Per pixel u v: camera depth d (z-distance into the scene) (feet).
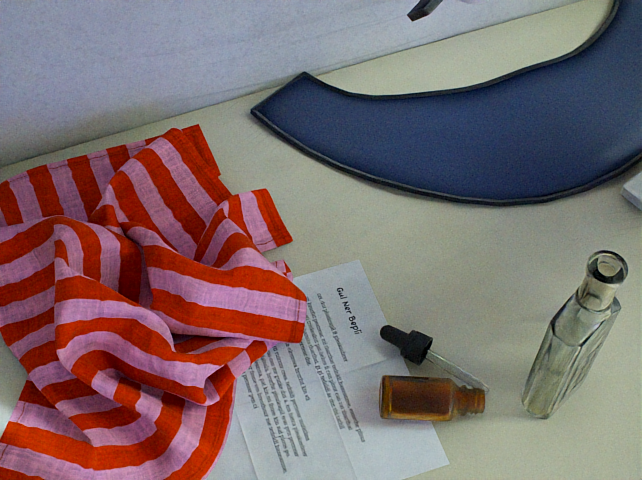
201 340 2.079
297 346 2.126
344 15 2.490
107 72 2.326
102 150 2.453
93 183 2.391
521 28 2.740
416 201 2.368
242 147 2.468
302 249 2.281
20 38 2.143
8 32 2.117
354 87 2.596
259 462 1.966
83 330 1.981
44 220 2.156
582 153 2.436
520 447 1.989
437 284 2.226
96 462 1.917
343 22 2.509
